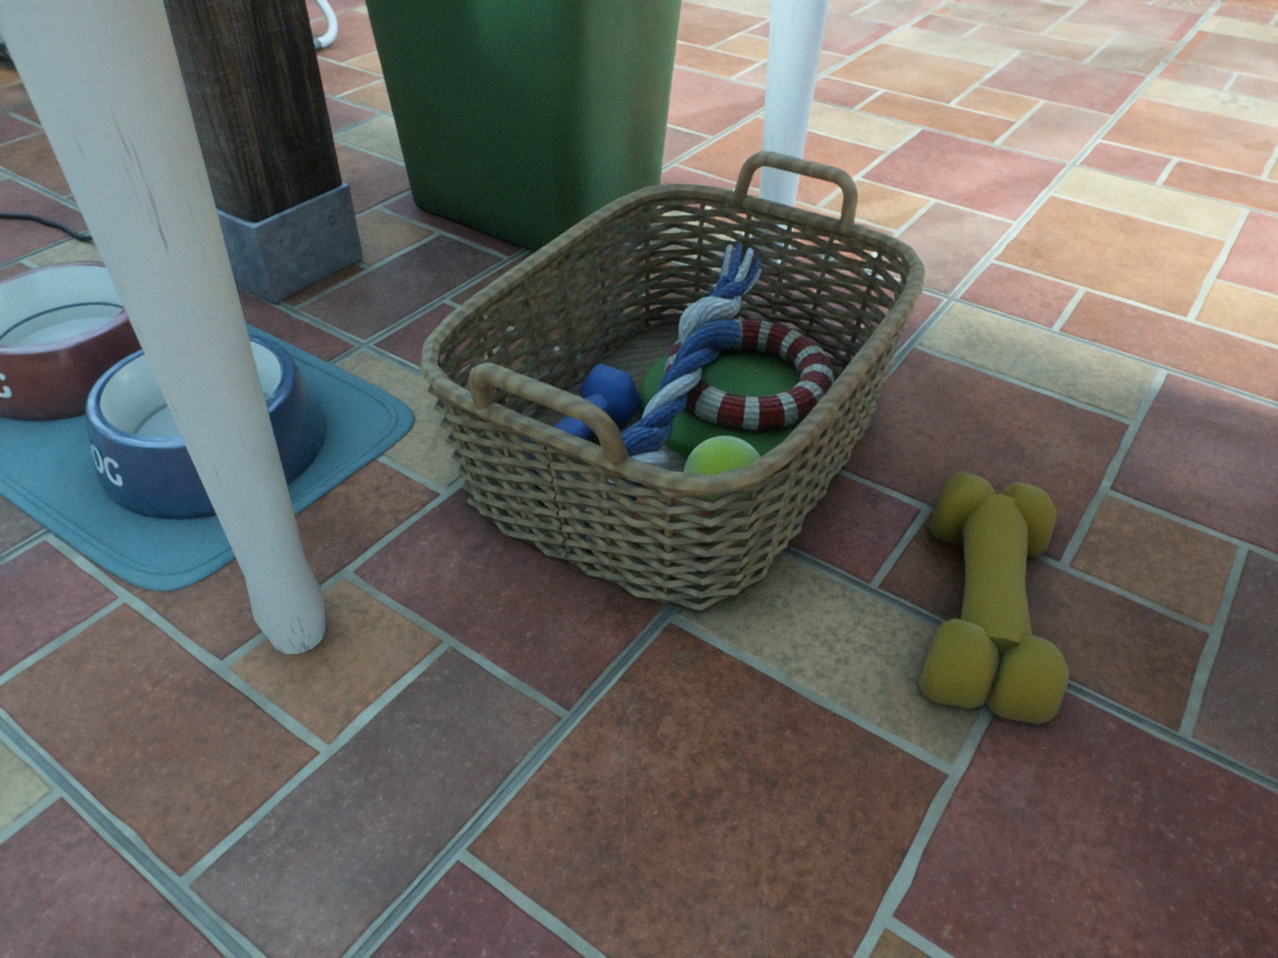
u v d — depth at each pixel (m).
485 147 1.058
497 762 0.610
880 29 1.783
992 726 0.635
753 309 0.952
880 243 0.844
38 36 0.386
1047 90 1.549
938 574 0.739
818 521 0.781
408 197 1.223
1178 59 1.674
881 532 0.773
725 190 0.906
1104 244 1.151
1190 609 0.715
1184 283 1.083
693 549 0.650
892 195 1.246
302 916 0.535
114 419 0.796
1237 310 1.040
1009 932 0.534
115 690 0.648
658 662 0.672
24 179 1.252
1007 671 0.624
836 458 0.778
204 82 0.885
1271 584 0.735
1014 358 0.964
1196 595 0.726
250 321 0.998
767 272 0.921
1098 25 1.819
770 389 0.868
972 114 1.465
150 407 0.846
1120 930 0.535
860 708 0.645
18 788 0.592
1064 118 1.457
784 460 0.615
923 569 0.742
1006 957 0.523
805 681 0.661
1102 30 1.796
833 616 0.705
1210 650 0.687
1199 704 0.652
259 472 0.565
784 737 0.627
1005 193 1.255
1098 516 0.790
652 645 0.683
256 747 0.616
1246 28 1.815
